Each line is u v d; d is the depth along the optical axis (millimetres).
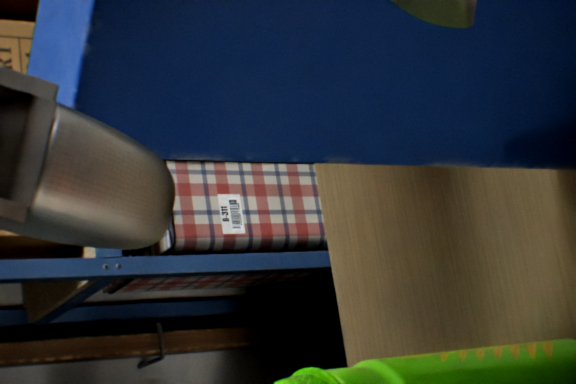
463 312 589
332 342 2143
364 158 396
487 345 570
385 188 659
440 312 608
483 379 441
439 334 608
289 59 355
